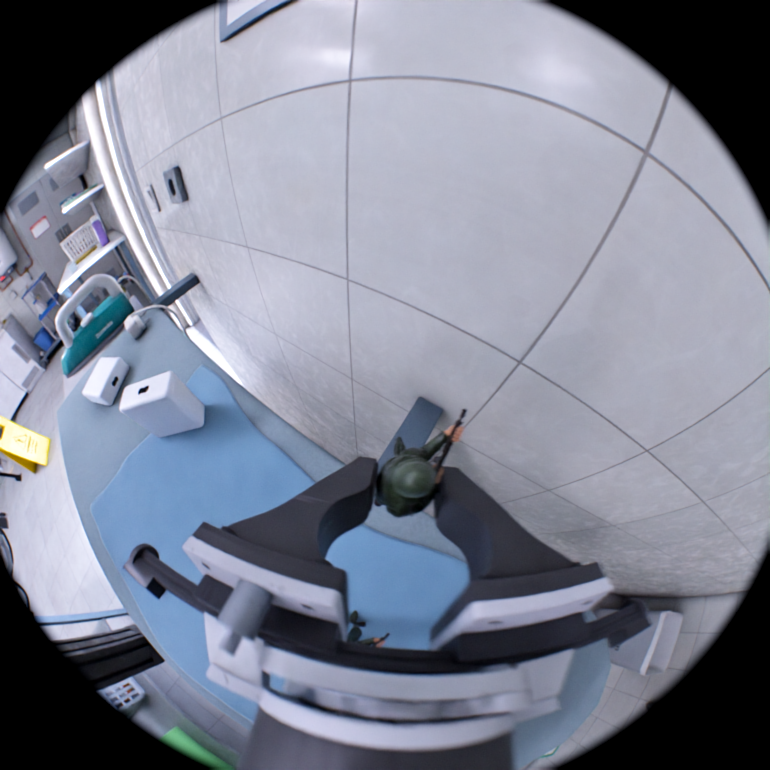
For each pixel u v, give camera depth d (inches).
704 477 4.25
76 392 9.15
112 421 8.82
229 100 4.14
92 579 17.21
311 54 2.47
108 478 7.10
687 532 6.13
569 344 6.35
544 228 4.51
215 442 9.35
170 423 8.35
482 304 7.38
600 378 6.29
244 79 3.27
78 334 9.77
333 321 12.74
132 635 4.06
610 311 4.75
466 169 4.42
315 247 9.30
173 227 14.64
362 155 5.27
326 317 12.81
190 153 7.08
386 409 17.01
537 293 5.95
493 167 4.03
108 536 5.47
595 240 3.84
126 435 8.62
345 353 14.51
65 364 9.28
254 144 5.95
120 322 13.02
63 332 8.24
